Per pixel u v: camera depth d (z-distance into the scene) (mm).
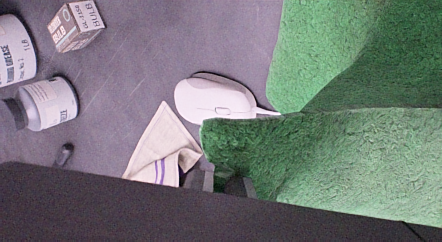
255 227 65
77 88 527
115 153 520
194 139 396
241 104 315
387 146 161
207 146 136
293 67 271
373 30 215
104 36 440
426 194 184
